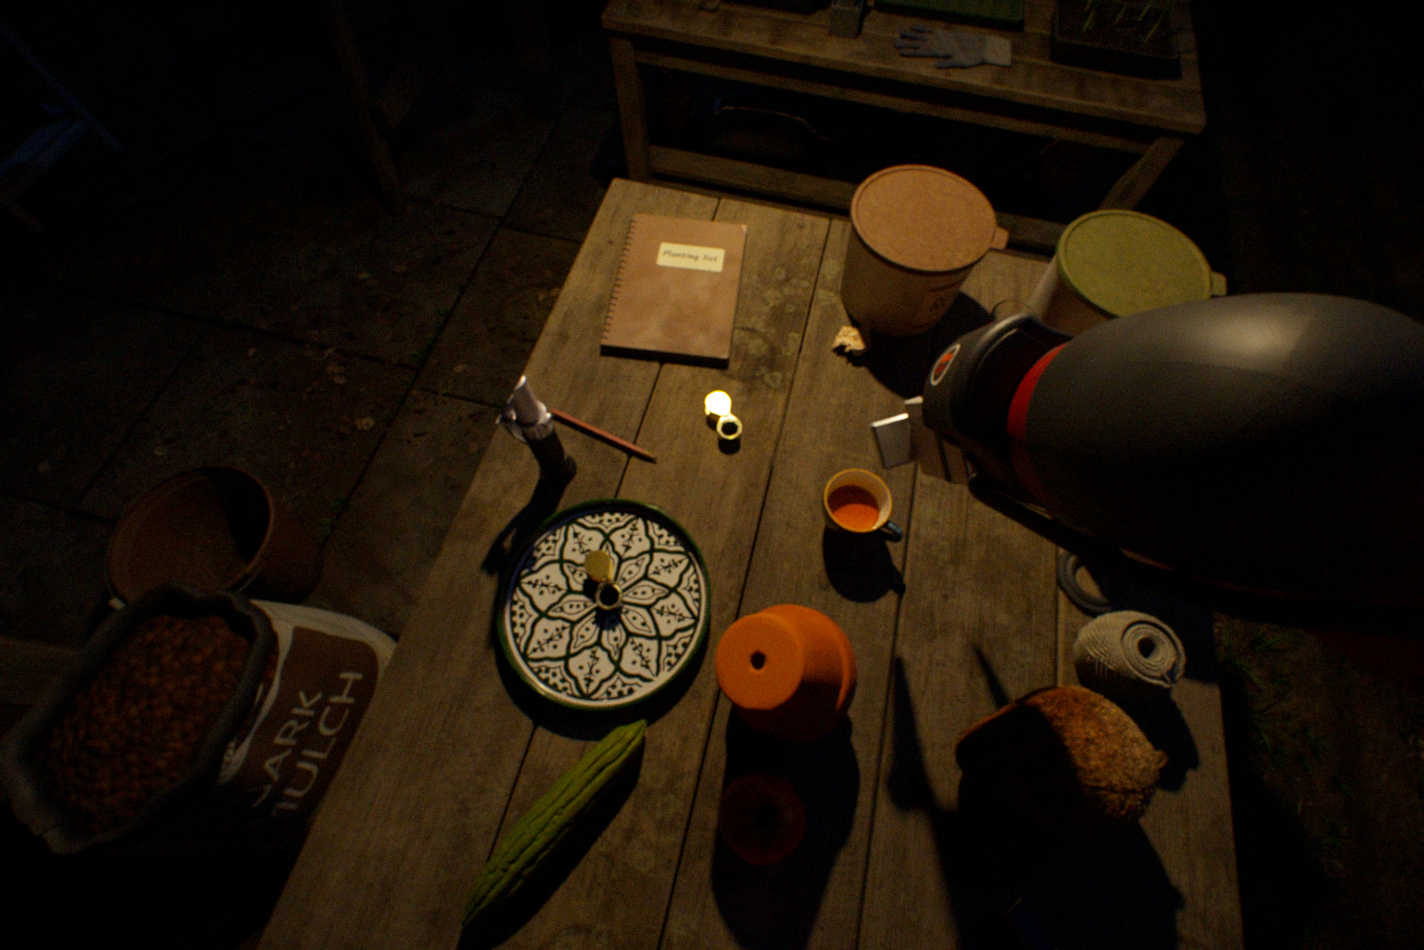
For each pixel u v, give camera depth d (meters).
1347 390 0.152
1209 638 0.586
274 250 1.769
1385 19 2.440
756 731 0.540
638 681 0.546
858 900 0.490
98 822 0.785
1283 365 0.160
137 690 0.834
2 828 0.873
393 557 1.395
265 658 0.868
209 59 1.615
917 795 0.522
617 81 1.378
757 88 1.764
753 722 0.492
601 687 0.543
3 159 1.676
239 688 0.822
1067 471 0.221
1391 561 0.163
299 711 0.933
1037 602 0.596
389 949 0.468
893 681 0.563
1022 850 0.508
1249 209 1.962
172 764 0.808
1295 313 0.167
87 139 1.943
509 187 1.903
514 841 0.471
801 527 0.622
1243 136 2.109
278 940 0.468
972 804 0.521
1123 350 0.205
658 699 0.549
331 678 0.996
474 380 1.602
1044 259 1.544
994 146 1.467
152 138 1.961
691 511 0.626
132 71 2.089
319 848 0.494
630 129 1.478
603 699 0.539
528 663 0.550
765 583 0.597
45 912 1.101
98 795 0.791
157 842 0.848
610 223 0.792
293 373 1.596
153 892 1.119
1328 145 2.110
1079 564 0.614
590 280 0.751
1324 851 1.203
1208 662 0.577
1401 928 1.155
